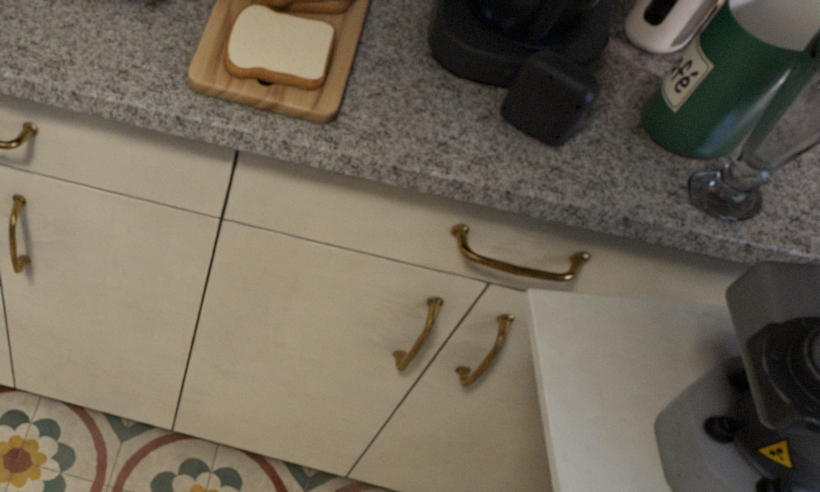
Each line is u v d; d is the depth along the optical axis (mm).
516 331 1089
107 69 914
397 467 1481
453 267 1021
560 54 886
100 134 994
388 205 965
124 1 964
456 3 918
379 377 1261
